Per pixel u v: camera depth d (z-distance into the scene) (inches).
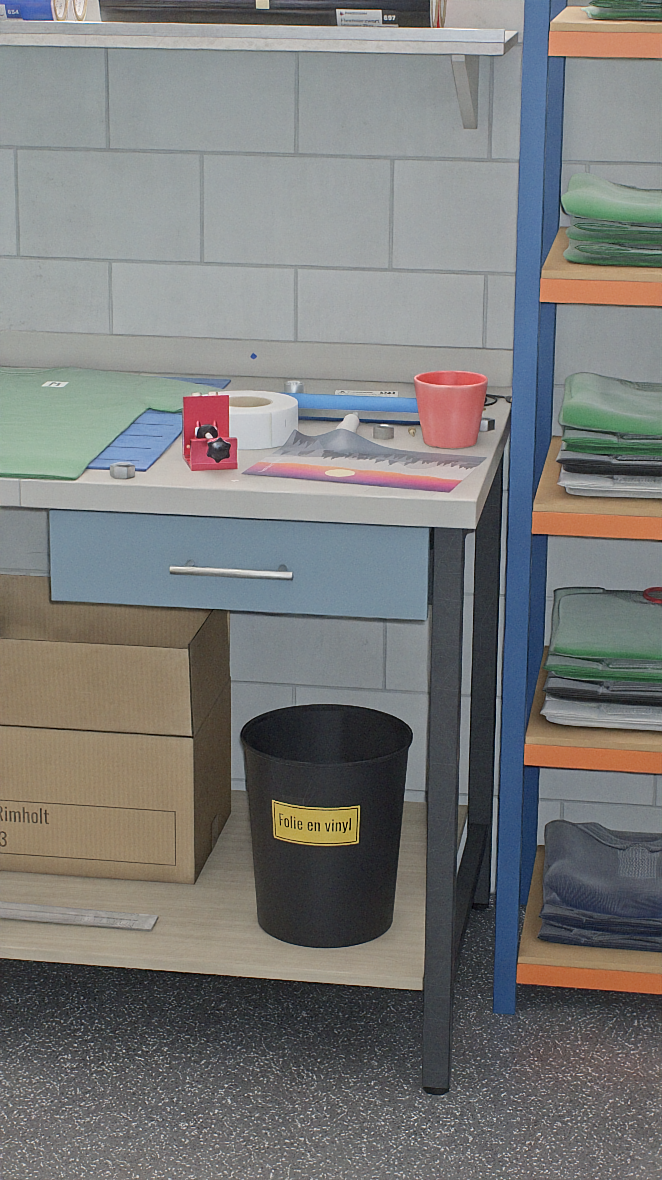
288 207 149.93
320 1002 145.45
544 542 152.02
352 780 132.84
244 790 161.86
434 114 146.87
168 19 138.53
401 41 135.40
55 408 141.40
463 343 150.69
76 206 152.03
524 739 138.95
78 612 153.82
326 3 136.43
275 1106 133.16
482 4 144.54
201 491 125.11
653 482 136.00
